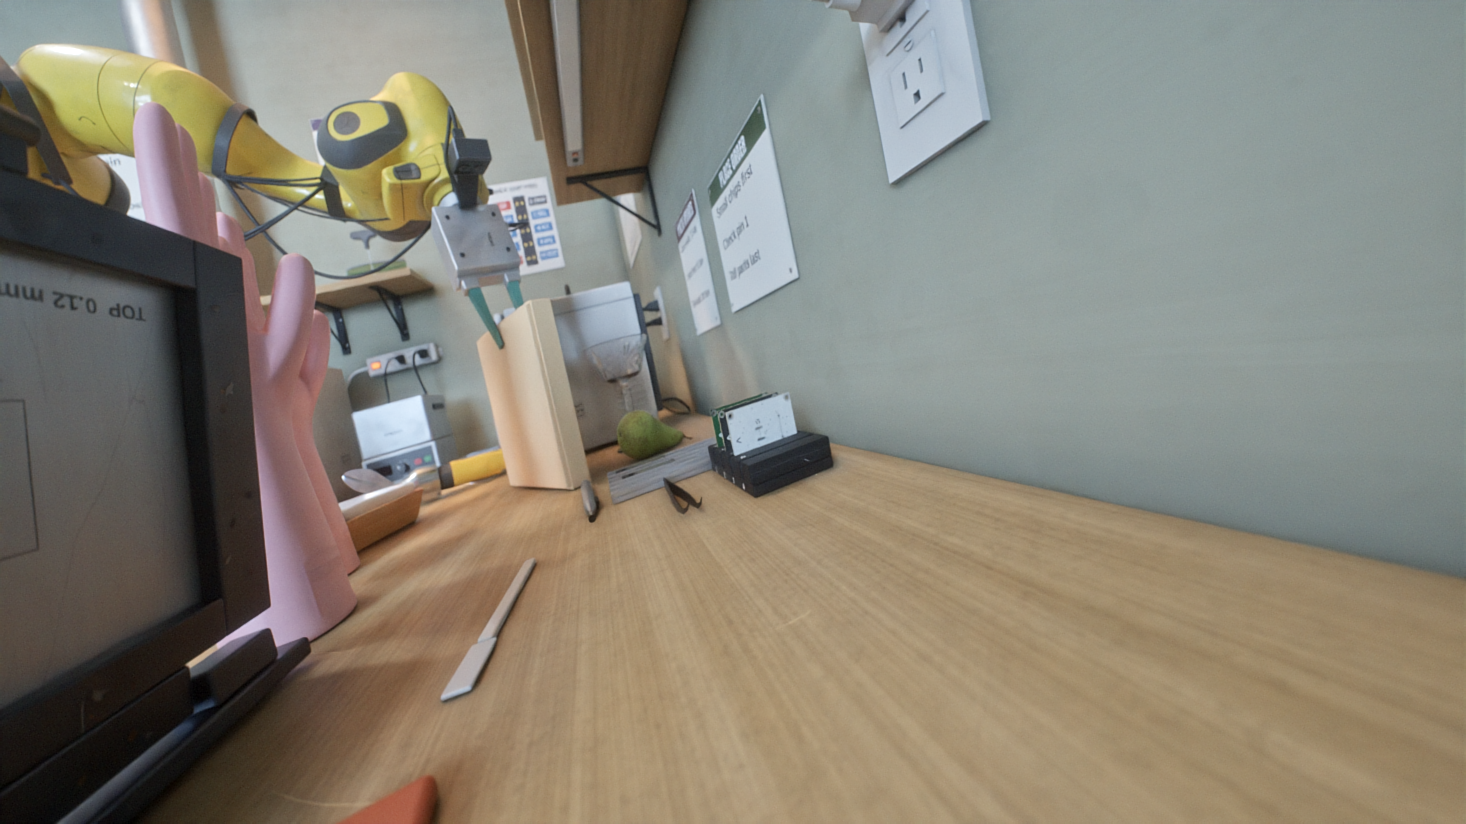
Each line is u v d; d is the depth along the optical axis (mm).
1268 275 131
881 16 235
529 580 270
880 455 317
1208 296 145
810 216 374
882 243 297
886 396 329
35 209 132
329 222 1311
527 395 518
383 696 184
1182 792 77
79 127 461
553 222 1510
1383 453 116
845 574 181
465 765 134
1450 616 91
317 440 1057
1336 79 111
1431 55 97
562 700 152
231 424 205
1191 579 124
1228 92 130
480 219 562
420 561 378
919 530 198
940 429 282
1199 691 93
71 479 145
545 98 611
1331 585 108
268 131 1262
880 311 315
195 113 491
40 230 133
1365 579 106
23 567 130
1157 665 102
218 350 200
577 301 747
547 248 1505
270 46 1261
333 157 510
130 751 149
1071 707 99
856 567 184
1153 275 159
